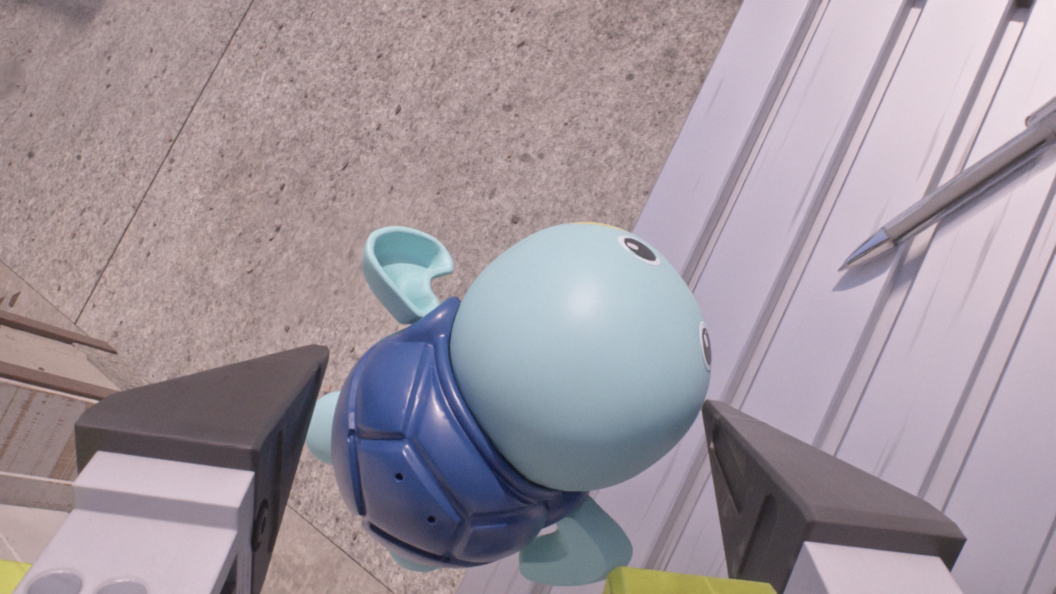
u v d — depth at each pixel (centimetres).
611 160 145.6
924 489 31.6
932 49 36.7
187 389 13.5
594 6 158.8
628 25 153.2
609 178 144.6
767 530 14.2
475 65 169.6
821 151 37.8
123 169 223.8
